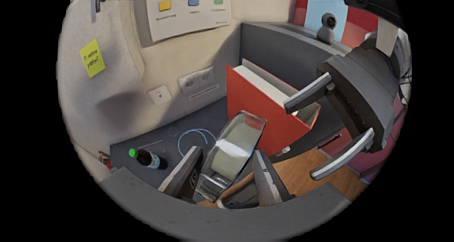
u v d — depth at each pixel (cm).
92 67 7.1
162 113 38.0
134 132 29.0
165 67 31.6
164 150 29.8
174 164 25.6
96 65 8.1
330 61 7.2
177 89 38.8
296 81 31.3
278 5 54.0
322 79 7.7
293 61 30.2
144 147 27.1
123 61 14.1
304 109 21.5
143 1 16.8
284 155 47.4
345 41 44.4
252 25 38.8
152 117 34.8
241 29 44.7
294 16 74.5
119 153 16.2
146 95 29.8
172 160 27.0
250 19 46.2
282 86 25.8
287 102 8.9
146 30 21.8
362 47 5.6
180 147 33.2
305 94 8.1
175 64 33.8
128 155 18.9
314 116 16.8
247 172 26.4
